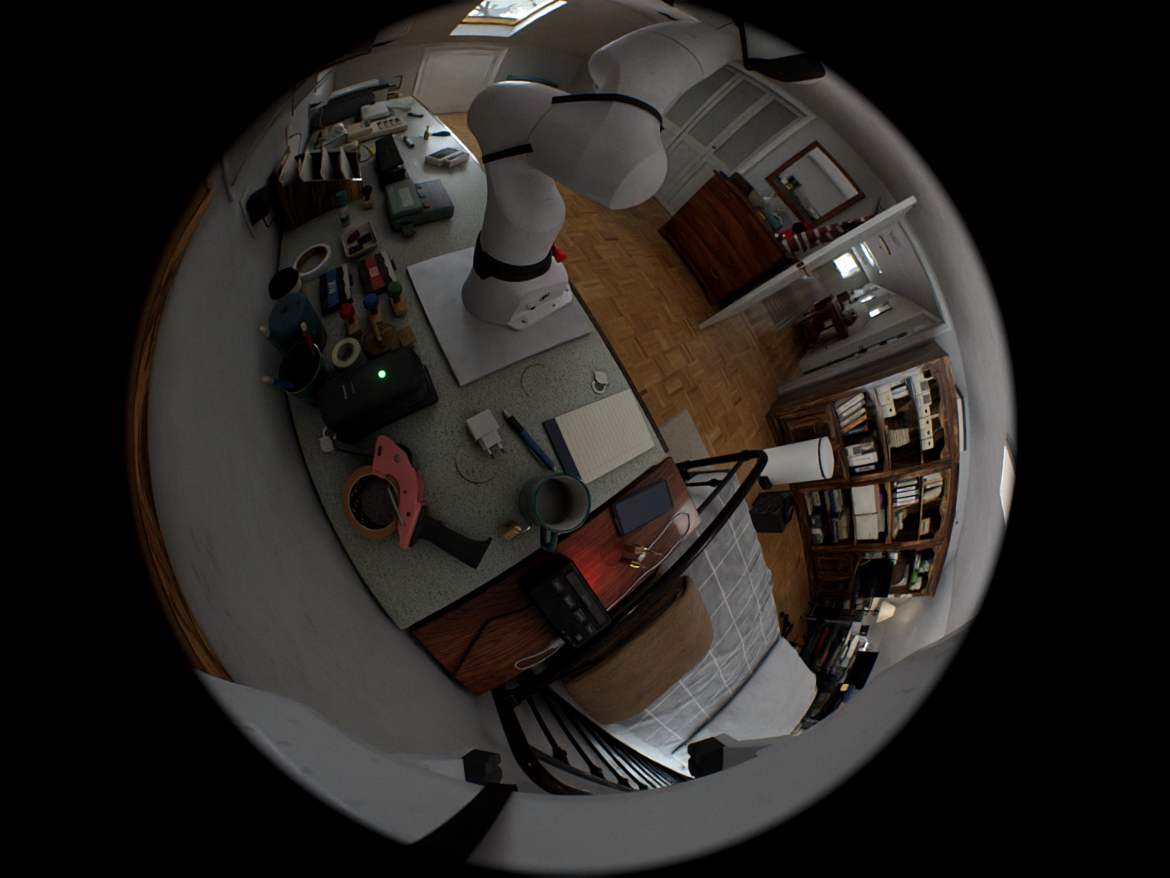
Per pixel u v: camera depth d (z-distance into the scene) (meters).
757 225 1.361
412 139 0.488
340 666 0.145
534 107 0.137
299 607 0.150
